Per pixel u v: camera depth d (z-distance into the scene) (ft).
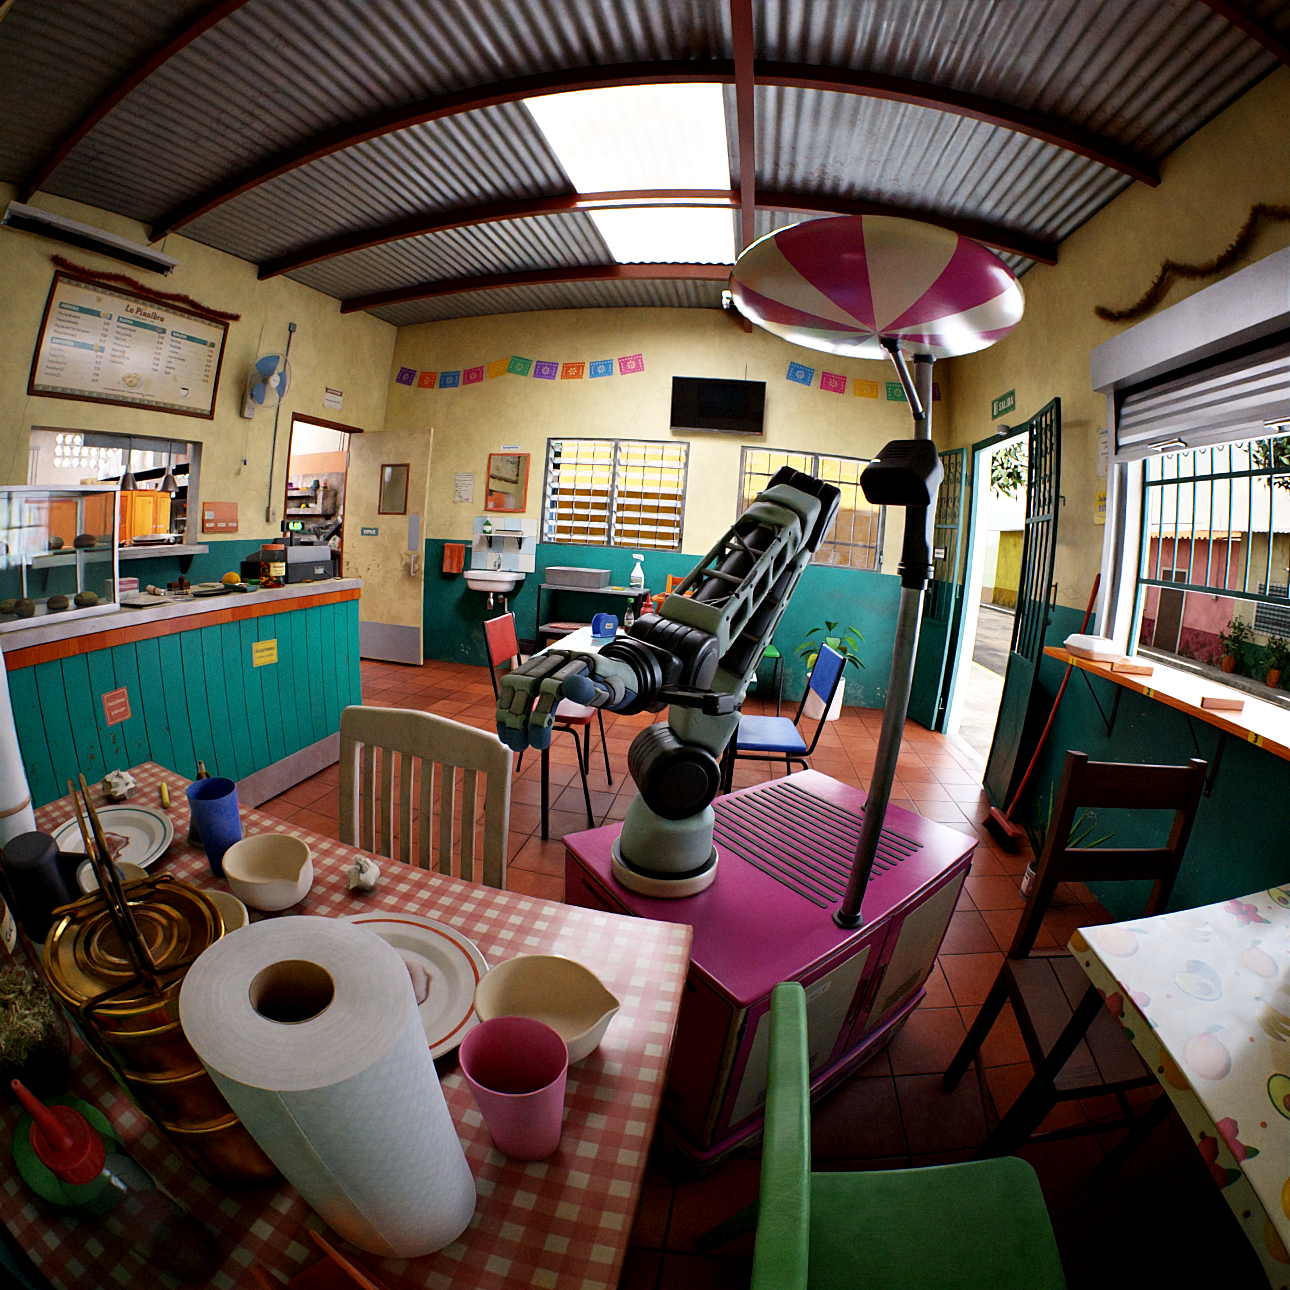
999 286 2.304
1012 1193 1.217
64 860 0.700
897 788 9.206
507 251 9.965
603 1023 1.266
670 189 7.400
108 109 1.926
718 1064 2.168
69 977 0.446
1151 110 2.555
